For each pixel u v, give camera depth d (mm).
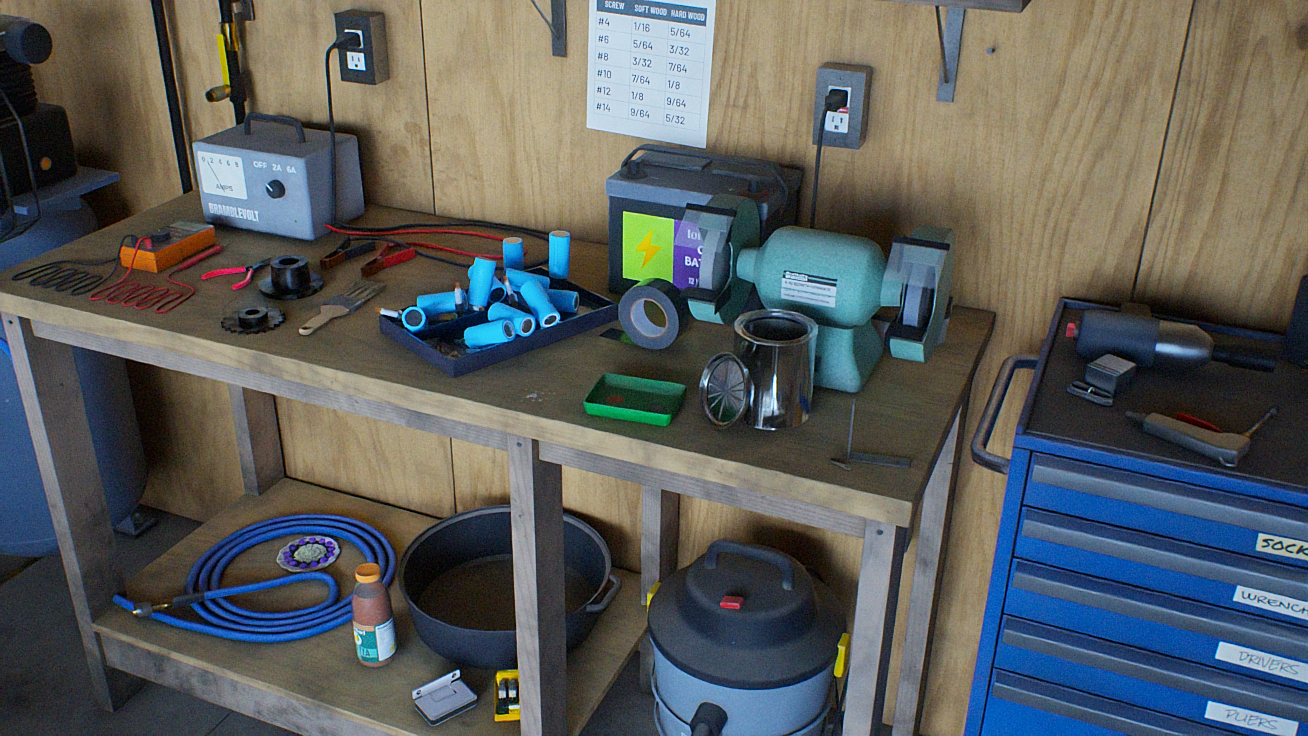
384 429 2570
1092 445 1492
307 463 2706
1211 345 1631
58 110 2255
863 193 1939
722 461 1523
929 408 1648
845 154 1924
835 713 2408
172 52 2373
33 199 2205
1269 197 1708
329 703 2100
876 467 1512
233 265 2051
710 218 1676
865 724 1647
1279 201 1705
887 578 1535
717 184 1867
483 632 2107
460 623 2289
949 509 2050
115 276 2002
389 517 2601
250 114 2162
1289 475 1432
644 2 1950
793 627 2003
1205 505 1428
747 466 1512
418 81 2179
